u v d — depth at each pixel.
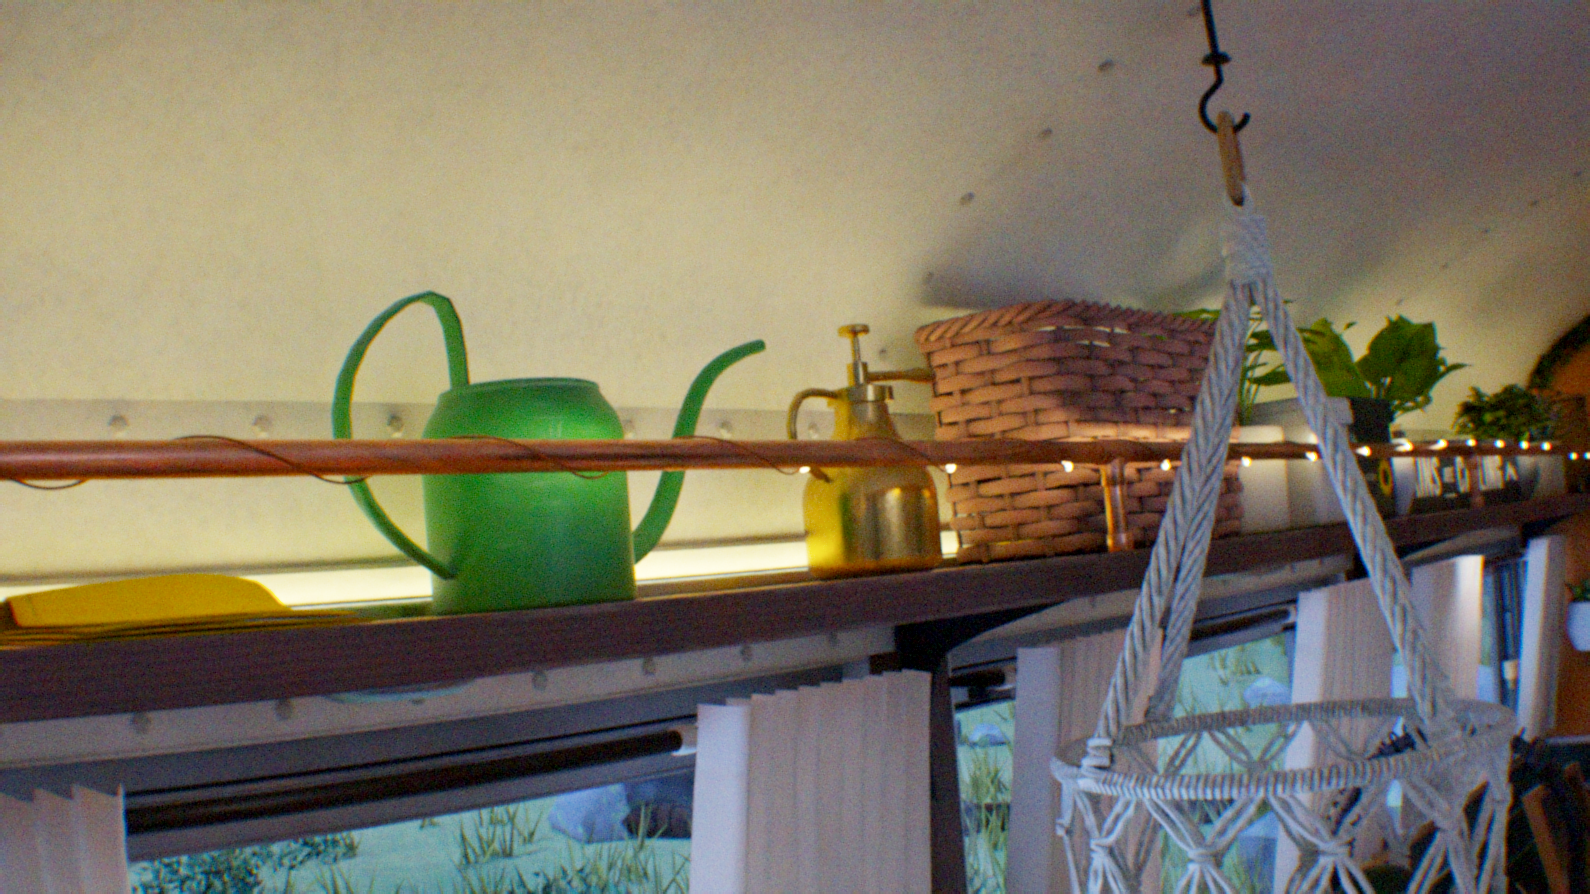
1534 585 1.941
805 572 0.886
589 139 0.718
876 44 0.754
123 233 0.590
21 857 0.495
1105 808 1.032
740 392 0.890
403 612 0.685
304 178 0.636
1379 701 0.850
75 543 0.586
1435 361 1.253
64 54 0.511
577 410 0.633
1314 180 1.136
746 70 0.730
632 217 0.779
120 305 0.603
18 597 0.513
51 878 0.514
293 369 0.674
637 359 0.828
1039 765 0.979
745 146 0.783
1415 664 0.667
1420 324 1.264
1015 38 0.796
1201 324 1.012
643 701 0.837
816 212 0.862
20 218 0.550
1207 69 0.903
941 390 0.945
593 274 0.787
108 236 0.586
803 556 0.909
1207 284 1.211
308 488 0.677
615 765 0.827
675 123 0.741
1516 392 1.695
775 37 0.716
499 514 0.615
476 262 0.732
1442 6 0.899
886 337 0.977
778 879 0.801
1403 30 0.924
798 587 0.650
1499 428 1.688
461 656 0.521
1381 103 1.037
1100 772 0.712
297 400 0.678
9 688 0.396
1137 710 1.067
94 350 0.597
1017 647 1.100
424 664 0.509
